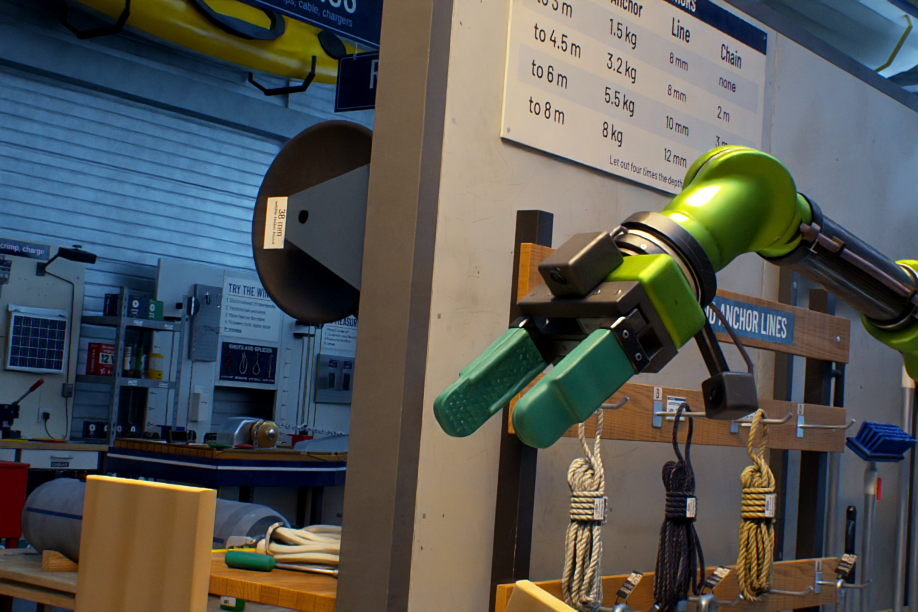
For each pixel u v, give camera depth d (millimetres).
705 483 2830
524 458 2047
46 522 5043
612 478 2557
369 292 2160
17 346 8290
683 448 2759
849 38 7105
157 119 9549
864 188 3448
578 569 2012
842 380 3067
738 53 2913
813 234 881
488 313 2263
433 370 2156
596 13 2492
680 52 2726
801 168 3169
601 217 2523
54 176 8908
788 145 3116
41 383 7850
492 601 2045
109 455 6718
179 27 8890
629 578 2158
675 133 2713
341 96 8904
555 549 2416
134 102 9397
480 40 2242
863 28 7068
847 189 3368
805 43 3178
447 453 2184
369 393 2138
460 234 2206
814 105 3220
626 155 2574
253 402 10262
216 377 9690
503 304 2295
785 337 2675
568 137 2426
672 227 816
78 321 8681
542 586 2053
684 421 2376
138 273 9432
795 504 3156
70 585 4694
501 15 2285
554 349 845
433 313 2155
